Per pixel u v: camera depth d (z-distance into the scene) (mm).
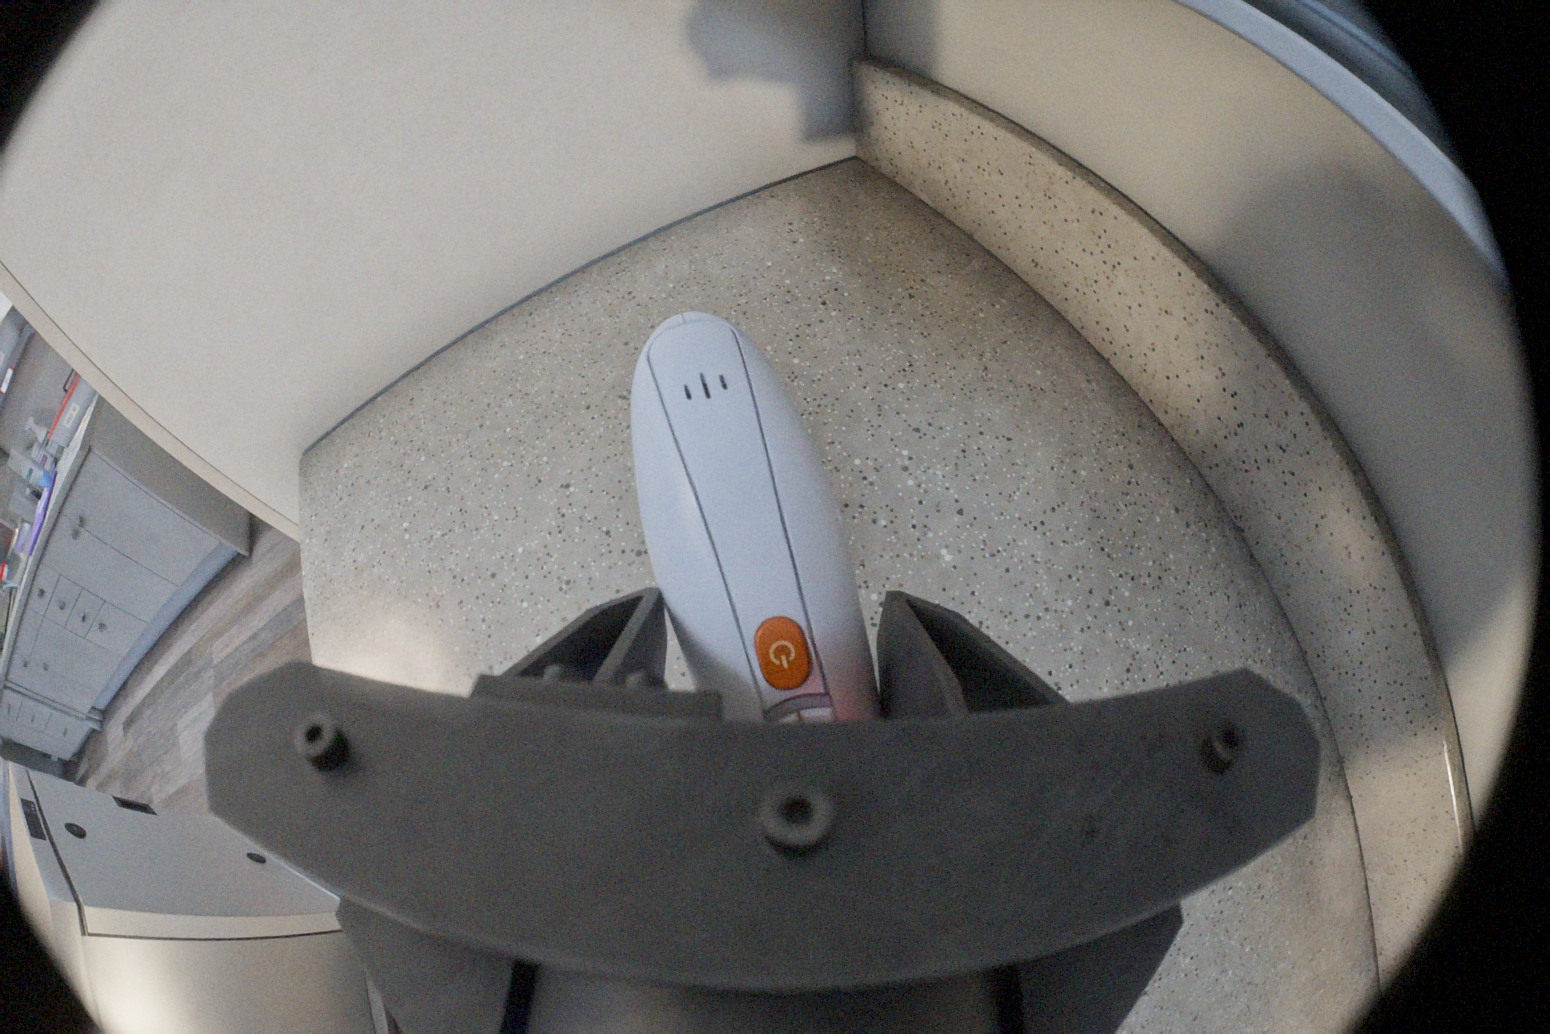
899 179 332
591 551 253
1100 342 249
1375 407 94
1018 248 270
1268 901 109
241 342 236
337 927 688
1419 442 71
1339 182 65
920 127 275
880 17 245
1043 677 196
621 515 258
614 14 206
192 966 273
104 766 1211
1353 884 78
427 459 296
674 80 260
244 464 299
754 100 293
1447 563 59
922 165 300
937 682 71
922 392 261
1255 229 125
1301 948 78
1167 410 222
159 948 227
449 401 312
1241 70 77
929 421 254
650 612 98
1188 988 105
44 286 82
